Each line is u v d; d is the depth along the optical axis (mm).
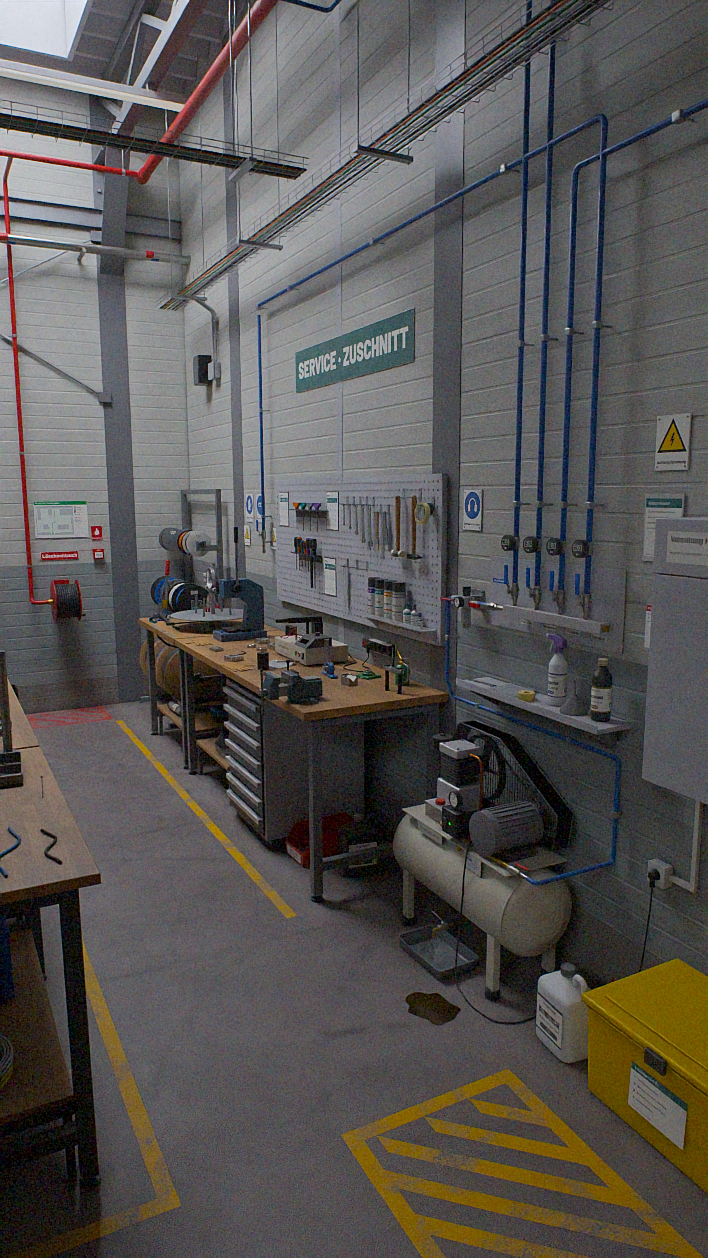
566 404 2928
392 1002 3003
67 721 6739
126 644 7270
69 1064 2673
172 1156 2298
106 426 6927
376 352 4218
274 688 3653
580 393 2963
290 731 4240
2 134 6263
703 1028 2334
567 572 3091
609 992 2522
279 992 3066
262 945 3387
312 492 4977
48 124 3460
